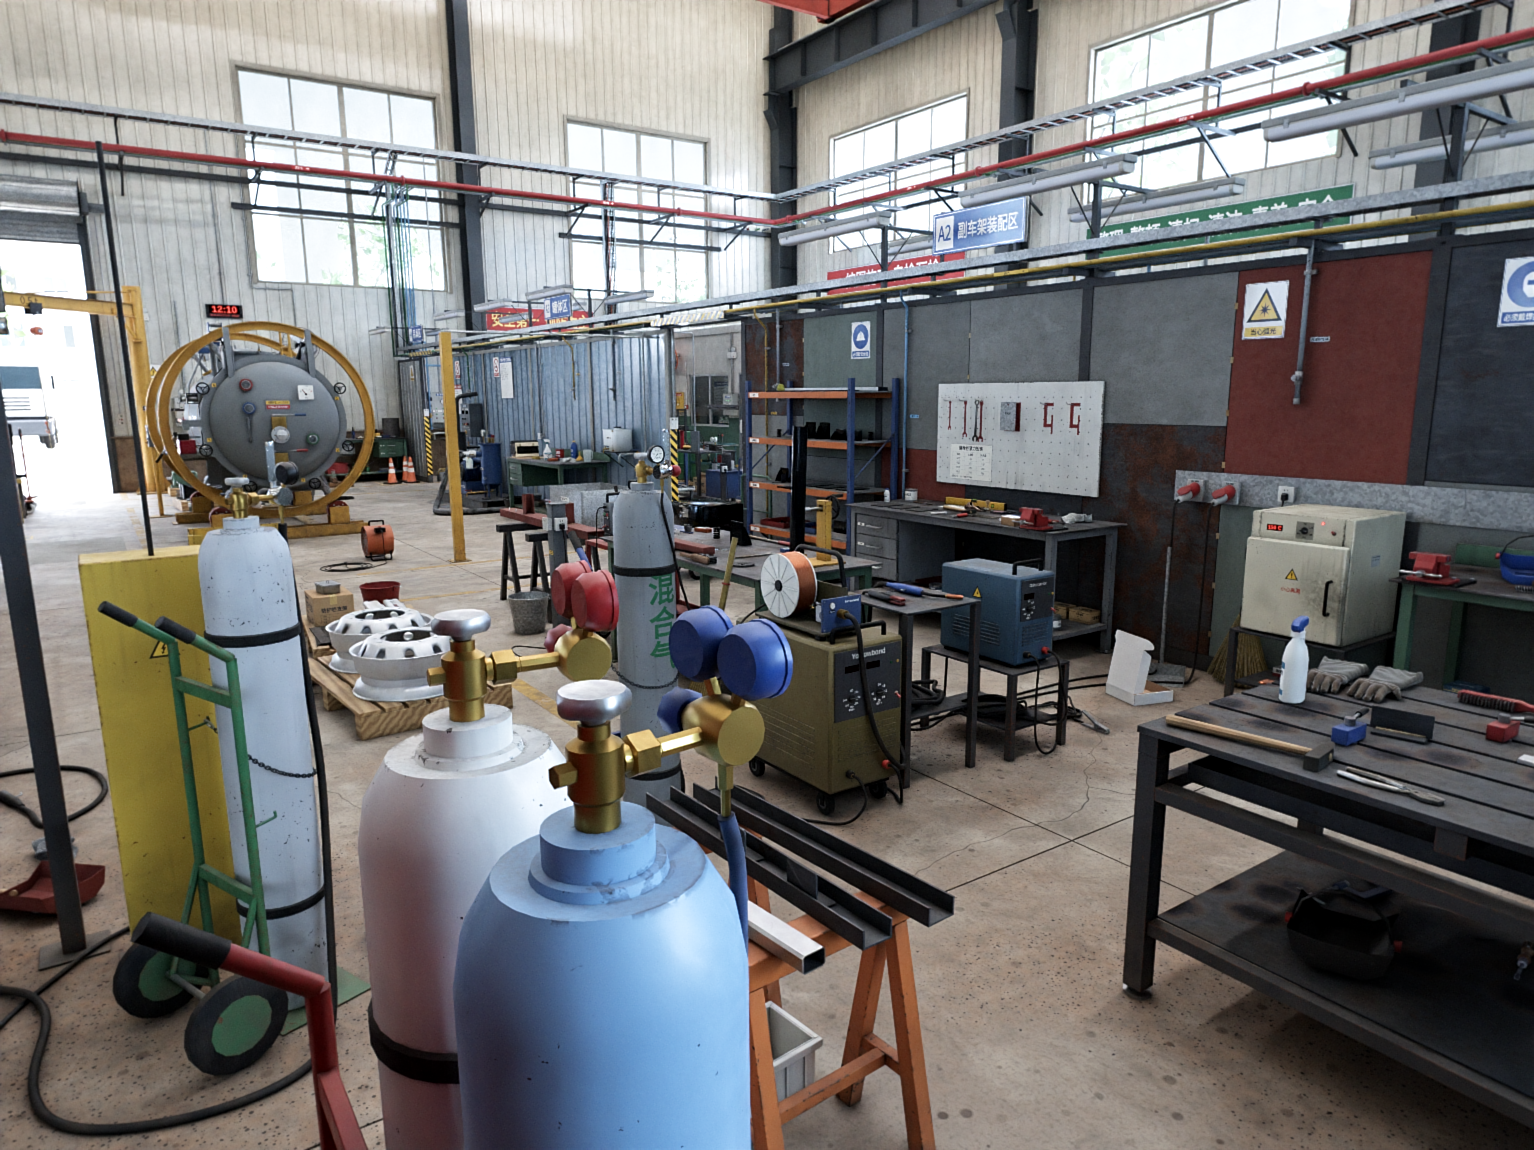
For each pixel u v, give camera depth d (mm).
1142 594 6273
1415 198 4728
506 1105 655
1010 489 7074
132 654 2716
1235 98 15341
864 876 2157
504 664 956
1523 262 4440
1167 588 5810
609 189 22029
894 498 8035
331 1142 1094
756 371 9545
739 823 2518
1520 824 2023
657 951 655
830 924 2012
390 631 5355
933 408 7621
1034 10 18014
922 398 7708
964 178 18666
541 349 13897
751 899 2569
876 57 21603
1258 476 5556
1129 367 6163
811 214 22173
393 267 19519
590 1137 645
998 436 7082
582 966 639
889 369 7983
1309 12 14314
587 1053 634
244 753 2456
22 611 2810
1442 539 4836
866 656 3858
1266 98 13662
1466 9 12044
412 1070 914
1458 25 12256
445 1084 916
